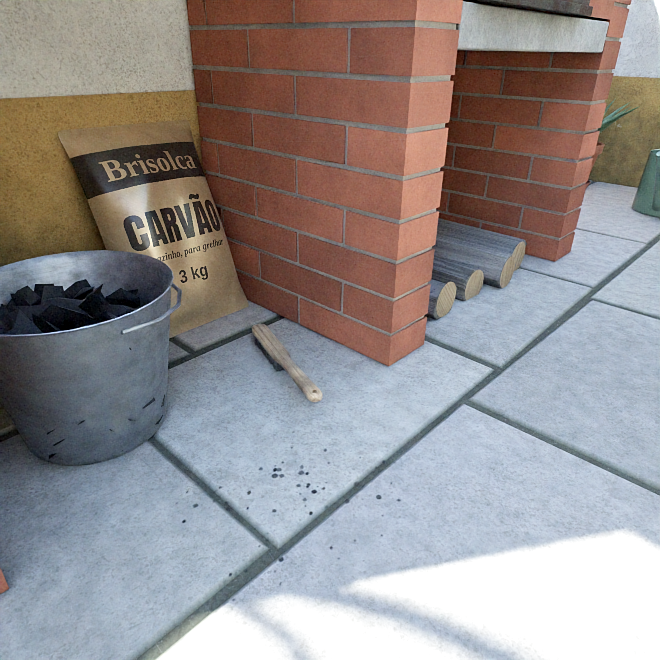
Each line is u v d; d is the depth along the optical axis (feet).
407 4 2.204
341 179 2.782
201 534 1.965
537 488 2.202
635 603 1.747
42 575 1.801
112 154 3.000
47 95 2.820
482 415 2.638
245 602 1.725
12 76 2.676
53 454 2.227
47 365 1.928
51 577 1.795
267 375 2.926
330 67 2.585
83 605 1.707
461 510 2.089
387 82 2.395
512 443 2.453
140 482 2.193
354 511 2.074
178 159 3.239
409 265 2.815
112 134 3.094
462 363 3.076
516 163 4.518
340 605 1.722
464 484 2.215
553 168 4.323
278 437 2.461
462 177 4.910
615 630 1.664
